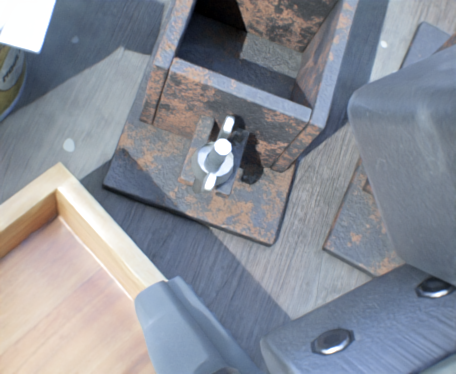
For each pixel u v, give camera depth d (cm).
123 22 41.0
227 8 40.1
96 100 39.1
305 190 40.2
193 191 37.8
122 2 41.4
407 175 6.9
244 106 33.1
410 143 6.6
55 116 38.3
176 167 38.0
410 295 7.4
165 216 37.9
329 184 40.6
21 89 37.9
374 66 43.9
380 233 39.5
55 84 38.9
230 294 37.3
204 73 32.3
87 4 40.9
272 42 41.9
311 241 39.3
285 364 7.1
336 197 40.5
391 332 6.9
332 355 6.9
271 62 41.5
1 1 30.5
